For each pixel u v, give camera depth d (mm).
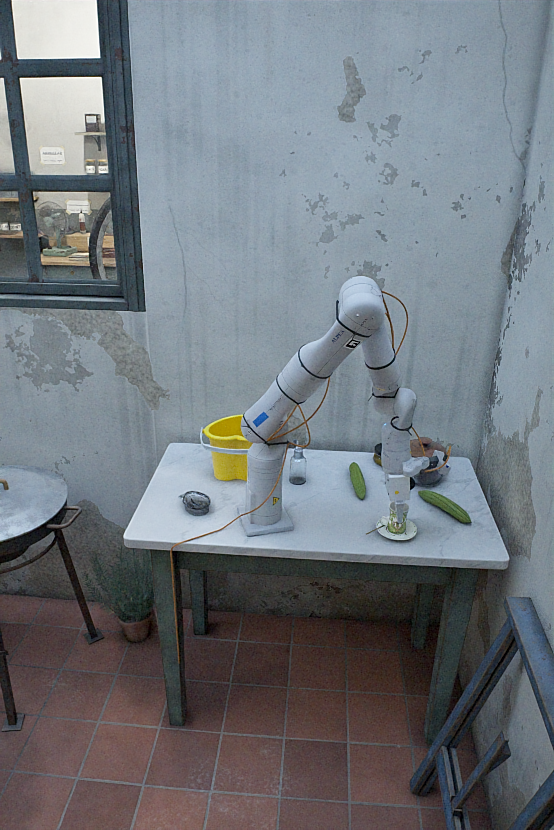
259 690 2104
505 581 1723
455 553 1584
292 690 2107
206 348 1994
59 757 1848
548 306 1497
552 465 1426
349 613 2408
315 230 1816
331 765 1851
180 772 1818
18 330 2012
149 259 1886
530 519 1553
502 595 1742
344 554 1584
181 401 2078
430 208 1767
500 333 1895
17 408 2134
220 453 1835
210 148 1741
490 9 1548
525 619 1445
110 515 2294
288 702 2061
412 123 1677
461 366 1958
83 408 2115
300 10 1581
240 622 2397
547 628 1396
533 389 1579
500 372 1878
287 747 1905
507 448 1773
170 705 1927
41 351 2038
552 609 1375
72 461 2207
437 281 1853
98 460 2198
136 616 2211
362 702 2066
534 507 1529
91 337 2005
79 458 2200
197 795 1754
